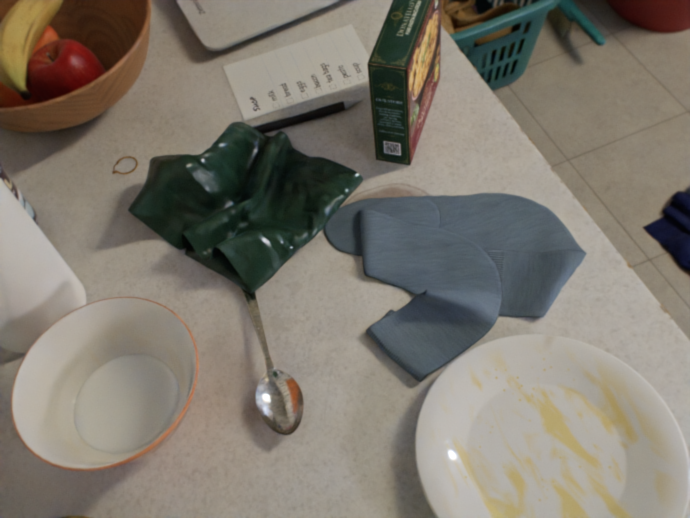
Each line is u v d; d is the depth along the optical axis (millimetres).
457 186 752
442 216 731
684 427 600
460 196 743
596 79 1822
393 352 651
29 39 815
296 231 718
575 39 1902
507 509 573
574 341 628
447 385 620
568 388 618
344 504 595
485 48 1681
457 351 652
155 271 736
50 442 602
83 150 835
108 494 621
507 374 626
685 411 607
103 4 895
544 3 1616
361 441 621
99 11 900
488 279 685
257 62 881
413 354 648
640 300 663
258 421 640
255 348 678
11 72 784
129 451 618
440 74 838
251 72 873
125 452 618
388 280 699
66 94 748
